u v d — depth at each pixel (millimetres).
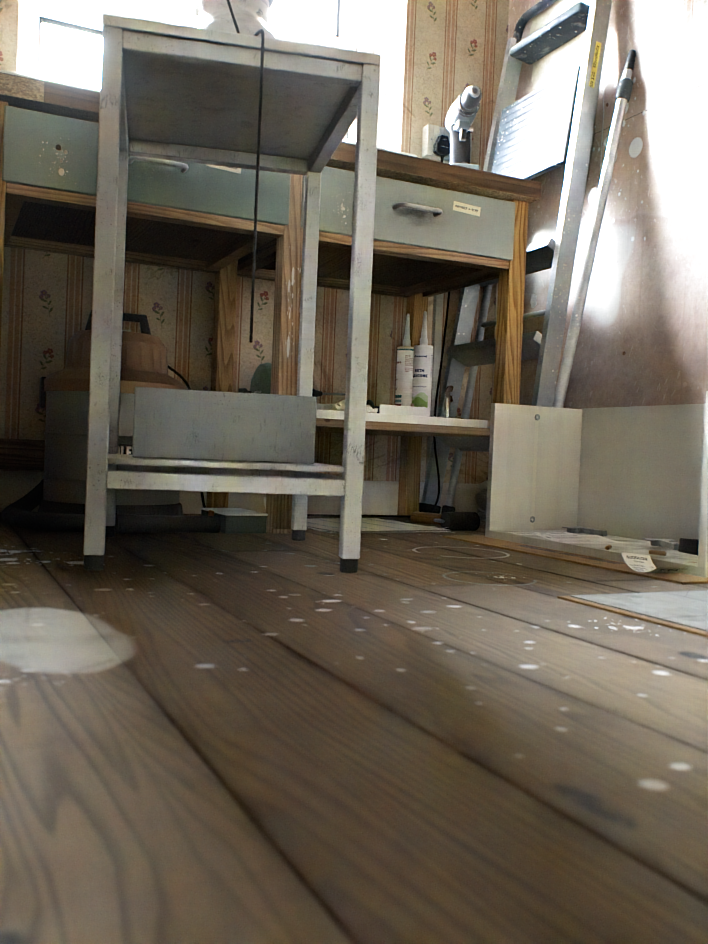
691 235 1946
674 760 522
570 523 1980
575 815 435
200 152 1608
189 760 488
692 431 1692
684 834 418
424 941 317
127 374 1743
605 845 403
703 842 410
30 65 2248
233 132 1531
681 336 1964
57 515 1659
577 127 2139
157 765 478
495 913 339
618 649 826
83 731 529
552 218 2391
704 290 1908
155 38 1174
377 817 424
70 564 1241
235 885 351
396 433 2153
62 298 2109
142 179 1666
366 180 1242
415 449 2446
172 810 420
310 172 1653
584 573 1379
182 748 507
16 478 2070
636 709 628
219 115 1455
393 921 330
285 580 1172
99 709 574
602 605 1058
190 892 344
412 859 381
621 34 2167
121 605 946
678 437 1724
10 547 1400
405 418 1941
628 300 2118
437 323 2527
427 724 571
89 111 1596
